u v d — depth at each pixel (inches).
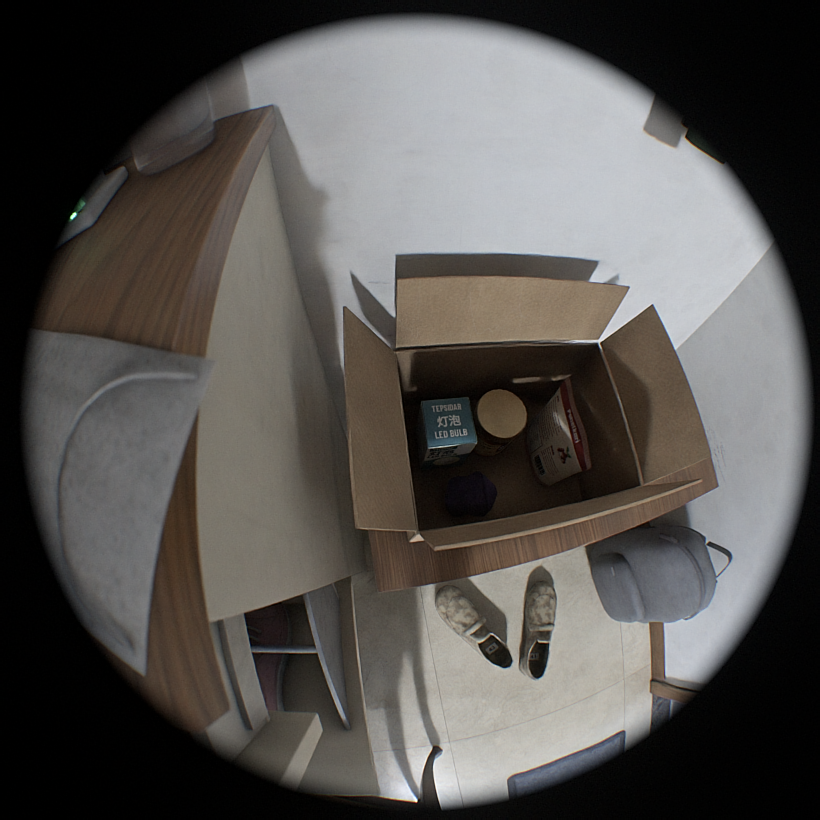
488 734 27.47
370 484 11.80
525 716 28.50
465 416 18.52
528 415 23.82
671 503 21.93
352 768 9.64
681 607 21.68
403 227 14.23
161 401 3.16
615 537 32.98
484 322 16.29
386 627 32.93
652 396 15.26
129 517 2.62
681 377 13.68
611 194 12.77
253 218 7.91
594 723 27.28
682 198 12.25
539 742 26.60
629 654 31.44
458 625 31.62
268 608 16.05
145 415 3.09
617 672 30.45
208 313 4.58
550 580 35.75
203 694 2.29
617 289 14.82
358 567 26.02
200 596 3.13
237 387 6.73
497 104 8.78
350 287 17.26
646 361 15.62
